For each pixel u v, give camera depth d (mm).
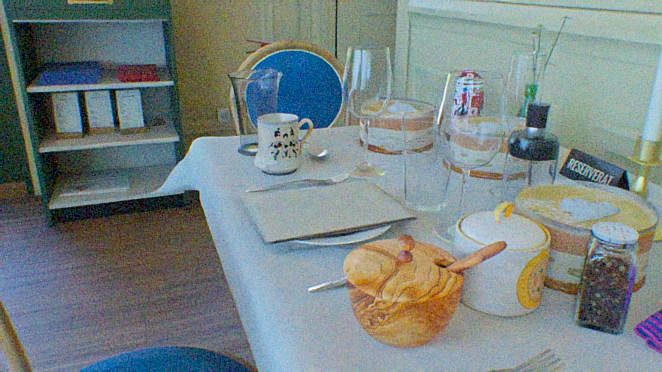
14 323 1742
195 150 1067
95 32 2563
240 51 2860
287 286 591
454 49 1562
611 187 853
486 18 1375
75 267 2072
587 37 1086
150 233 2349
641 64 999
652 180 1011
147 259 2136
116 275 2021
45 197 2337
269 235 661
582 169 915
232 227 735
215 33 2785
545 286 607
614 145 1073
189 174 1147
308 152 1033
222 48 2822
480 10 1408
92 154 2737
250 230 718
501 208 556
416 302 462
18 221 2444
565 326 540
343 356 487
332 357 484
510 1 1314
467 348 505
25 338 1672
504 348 506
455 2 1520
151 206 2562
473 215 588
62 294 1899
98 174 2719
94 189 2494
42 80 2225
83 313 1795
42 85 2237
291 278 609
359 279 486
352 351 495
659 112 688
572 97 1163
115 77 2440
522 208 633
